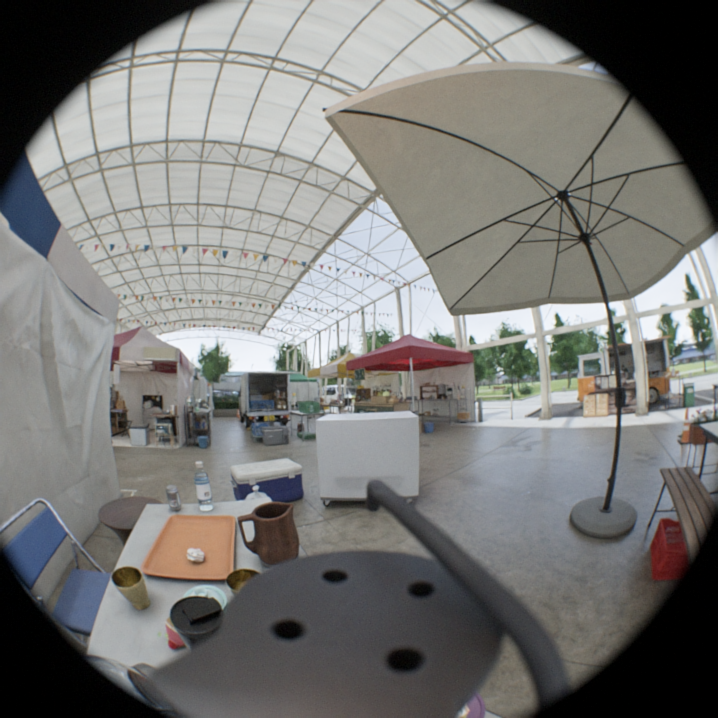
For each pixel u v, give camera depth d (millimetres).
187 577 330
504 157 857
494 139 708
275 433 5145
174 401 6545
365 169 838
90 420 1185
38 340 530
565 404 7485
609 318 1016
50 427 620
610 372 5010
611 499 932
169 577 319
